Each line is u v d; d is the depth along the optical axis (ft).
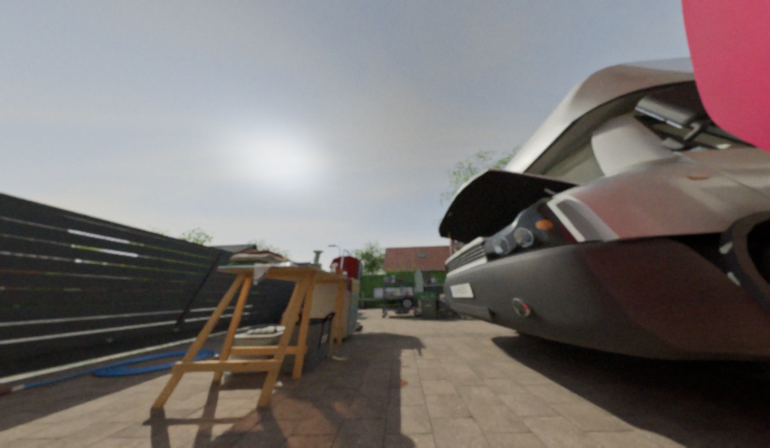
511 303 2.696
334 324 5.096
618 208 2.282
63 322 4.056
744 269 1.638
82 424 2.141
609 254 1.966
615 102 5.891
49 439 1.918
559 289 2.106
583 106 4.426
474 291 3.754
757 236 2.464
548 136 5.256
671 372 2.971
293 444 1.749
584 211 2.420
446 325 8.047
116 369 3.795
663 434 1.728
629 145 3.434
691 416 1.955
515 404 2.259
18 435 1.992
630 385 2.615
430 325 8.176
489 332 6.365
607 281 1.842
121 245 4.995
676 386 2.551
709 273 1.704
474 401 2.350
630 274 1.804
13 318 3.536
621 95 3.984
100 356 4.474
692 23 0.994
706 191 2.305
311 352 3.630
